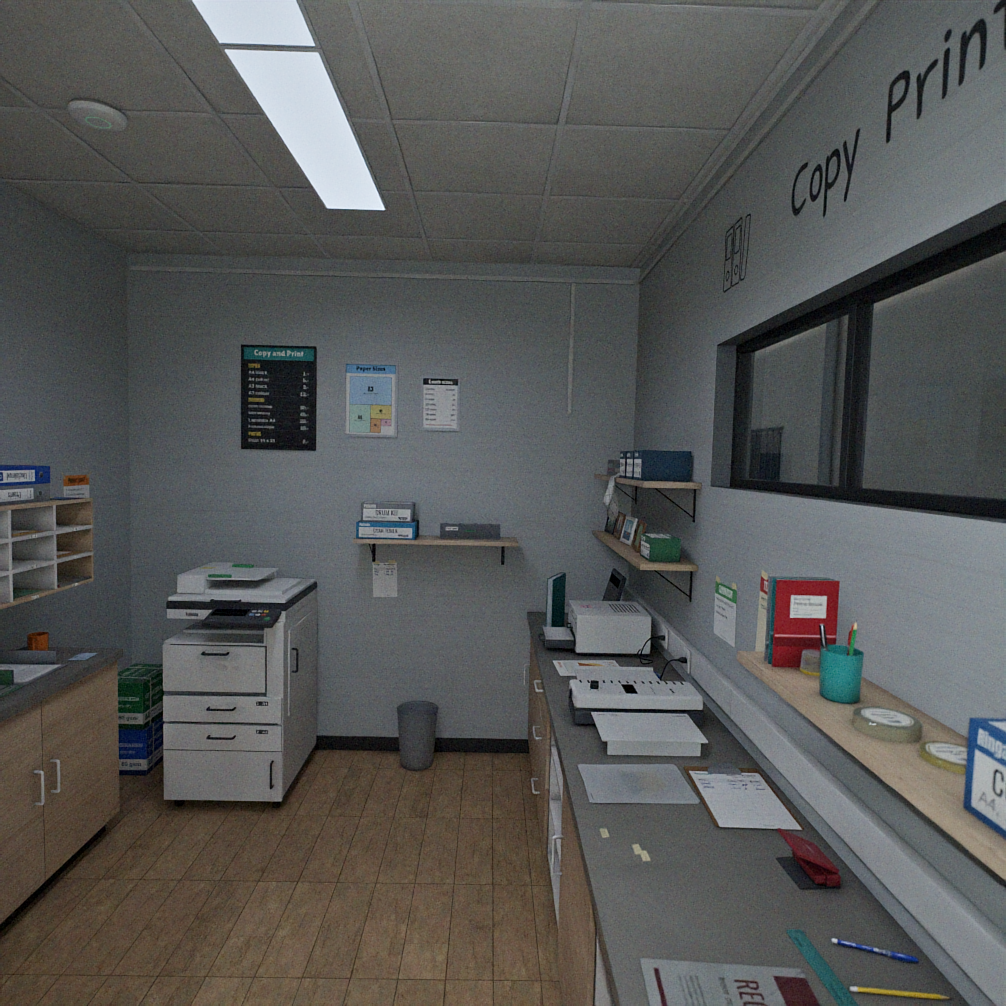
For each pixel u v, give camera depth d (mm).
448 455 3906
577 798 1790
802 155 1831
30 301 3025
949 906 1140
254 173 2687
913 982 1177
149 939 2422
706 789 1848
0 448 2861
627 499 3938
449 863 2919
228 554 3928
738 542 2235
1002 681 1079
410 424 3891
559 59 1873
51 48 1879
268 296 3830
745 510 2180
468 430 3898
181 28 1776
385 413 3878
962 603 1174
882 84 1457
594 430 3908
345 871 2845
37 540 2734
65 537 2990
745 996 1134
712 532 2497
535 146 2397
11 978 2229
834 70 1667
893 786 1011
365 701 4000
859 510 1508
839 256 1622
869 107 1506
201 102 2141
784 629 1523
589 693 2282
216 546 3924
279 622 3234
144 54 1897
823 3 1614
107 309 3628
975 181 1166
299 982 2242
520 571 3959
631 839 1602
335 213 3111
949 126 1237
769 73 1916
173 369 3851
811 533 1730
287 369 3854
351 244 3562
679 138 2312
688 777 1925
